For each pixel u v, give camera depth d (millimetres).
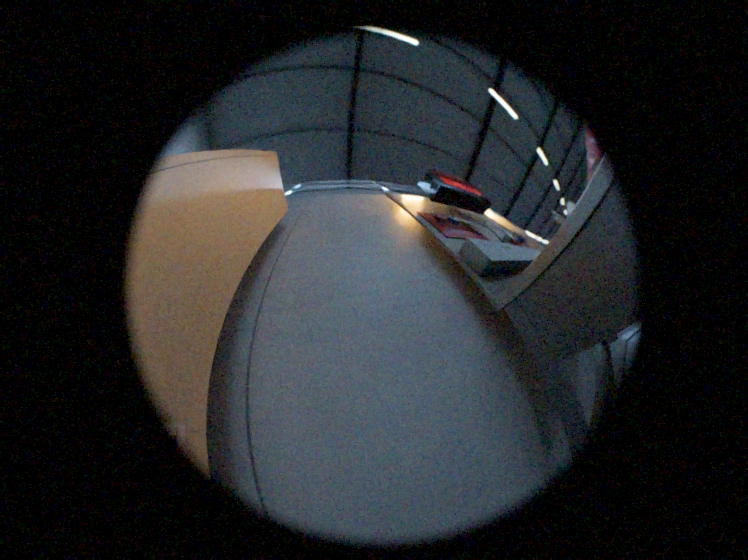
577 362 199
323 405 156
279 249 386
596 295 60
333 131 2216
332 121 1979
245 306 234
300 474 72
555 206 5964
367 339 244
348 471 92
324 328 244
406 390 190
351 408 161
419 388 193
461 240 442
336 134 2309
